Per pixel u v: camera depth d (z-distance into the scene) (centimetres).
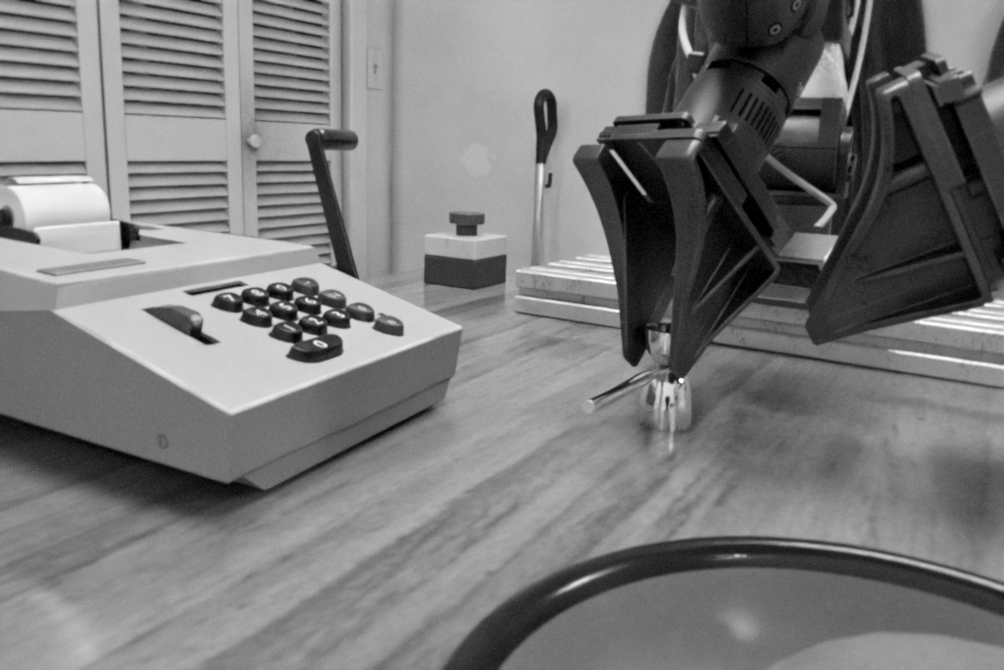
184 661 22.6
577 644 15.8
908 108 30.7
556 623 15.6
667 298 45.5
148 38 172.1
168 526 30.6
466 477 36.4
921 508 34.5
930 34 164.2
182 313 35.4
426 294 81.1
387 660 23.1
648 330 42.9
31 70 151.3
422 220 243.2
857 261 35.3
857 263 35.3
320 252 227.8
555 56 210.4
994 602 16.0
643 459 39.3
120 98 167.3
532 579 27.9
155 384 31.9
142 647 23.2
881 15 157.1
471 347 60.2
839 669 10.8
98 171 165.6
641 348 44.5
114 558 28.1
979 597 16.2
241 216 200.7
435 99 232.8
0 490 33.0
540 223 209.4
